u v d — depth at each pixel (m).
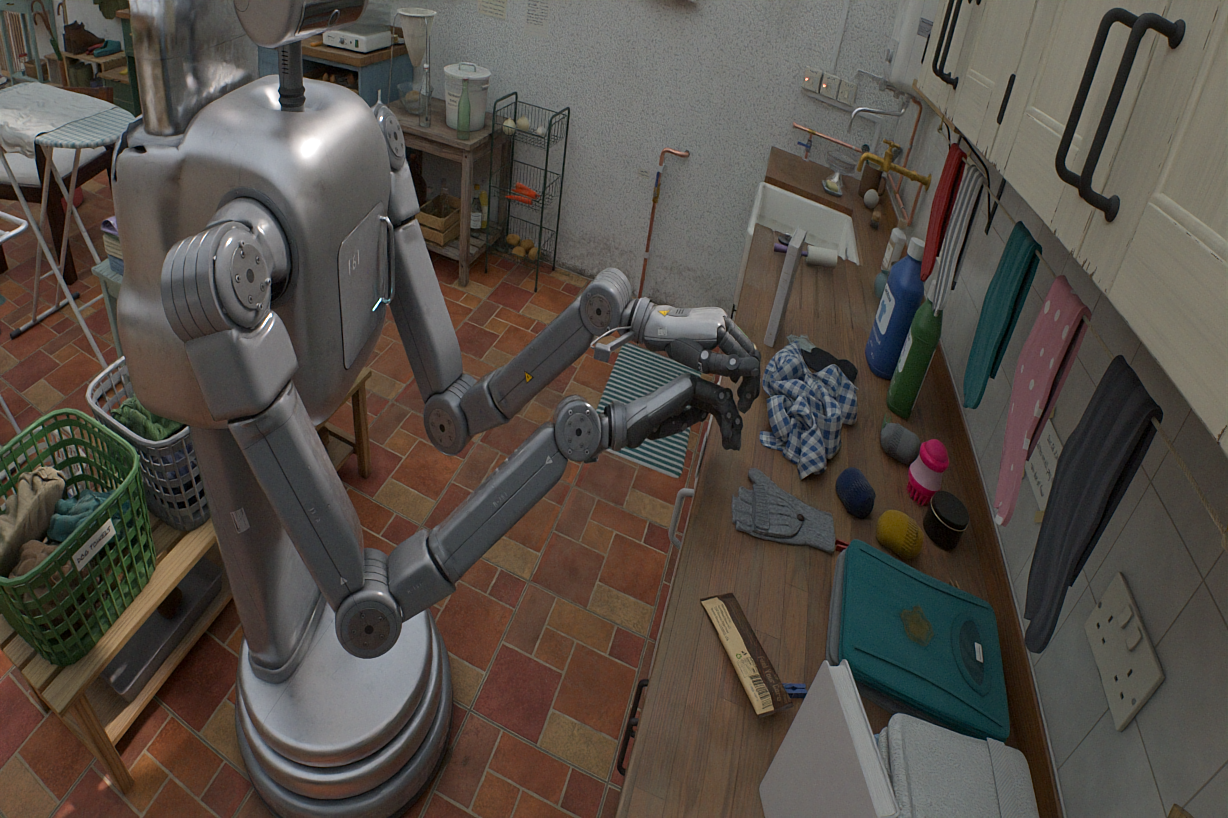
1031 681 0.794
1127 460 0.410
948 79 0.927
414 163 3.657
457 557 0.943
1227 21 0.299
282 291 0.788
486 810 1.481
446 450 1.239
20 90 1.983
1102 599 0.677
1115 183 0.417
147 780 1.292
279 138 0.743
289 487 0.784
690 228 3.340
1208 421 0.277
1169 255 0.336
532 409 2.689
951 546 1.061
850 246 2.277
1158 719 0.534
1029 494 0.948
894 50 2.048
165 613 1.488
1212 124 0.310
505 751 1.606
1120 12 0.397
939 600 0.896
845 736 0.526
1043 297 1.034
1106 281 0.411
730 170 3.136
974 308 1.381
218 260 0.643
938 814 0.589
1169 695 0.527
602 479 2.459
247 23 0.691
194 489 1.389
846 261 2.030
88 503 1.193
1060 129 0.533
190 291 0.640
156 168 0.720
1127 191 0.398
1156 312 0.343
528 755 1.612
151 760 1.329
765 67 2.864
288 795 1.262
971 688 0.781
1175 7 0.353
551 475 0.955
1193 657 0.506
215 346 0.674
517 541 2.149
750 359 0.922
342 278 0.878
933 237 1.067
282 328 0.758
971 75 0.857
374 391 2.568
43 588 1.041
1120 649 0.618
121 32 4.060
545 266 3.674
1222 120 0.300
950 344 1.501
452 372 1.228
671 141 3.174
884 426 1.314
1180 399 0.611
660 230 3.401
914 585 0.910
